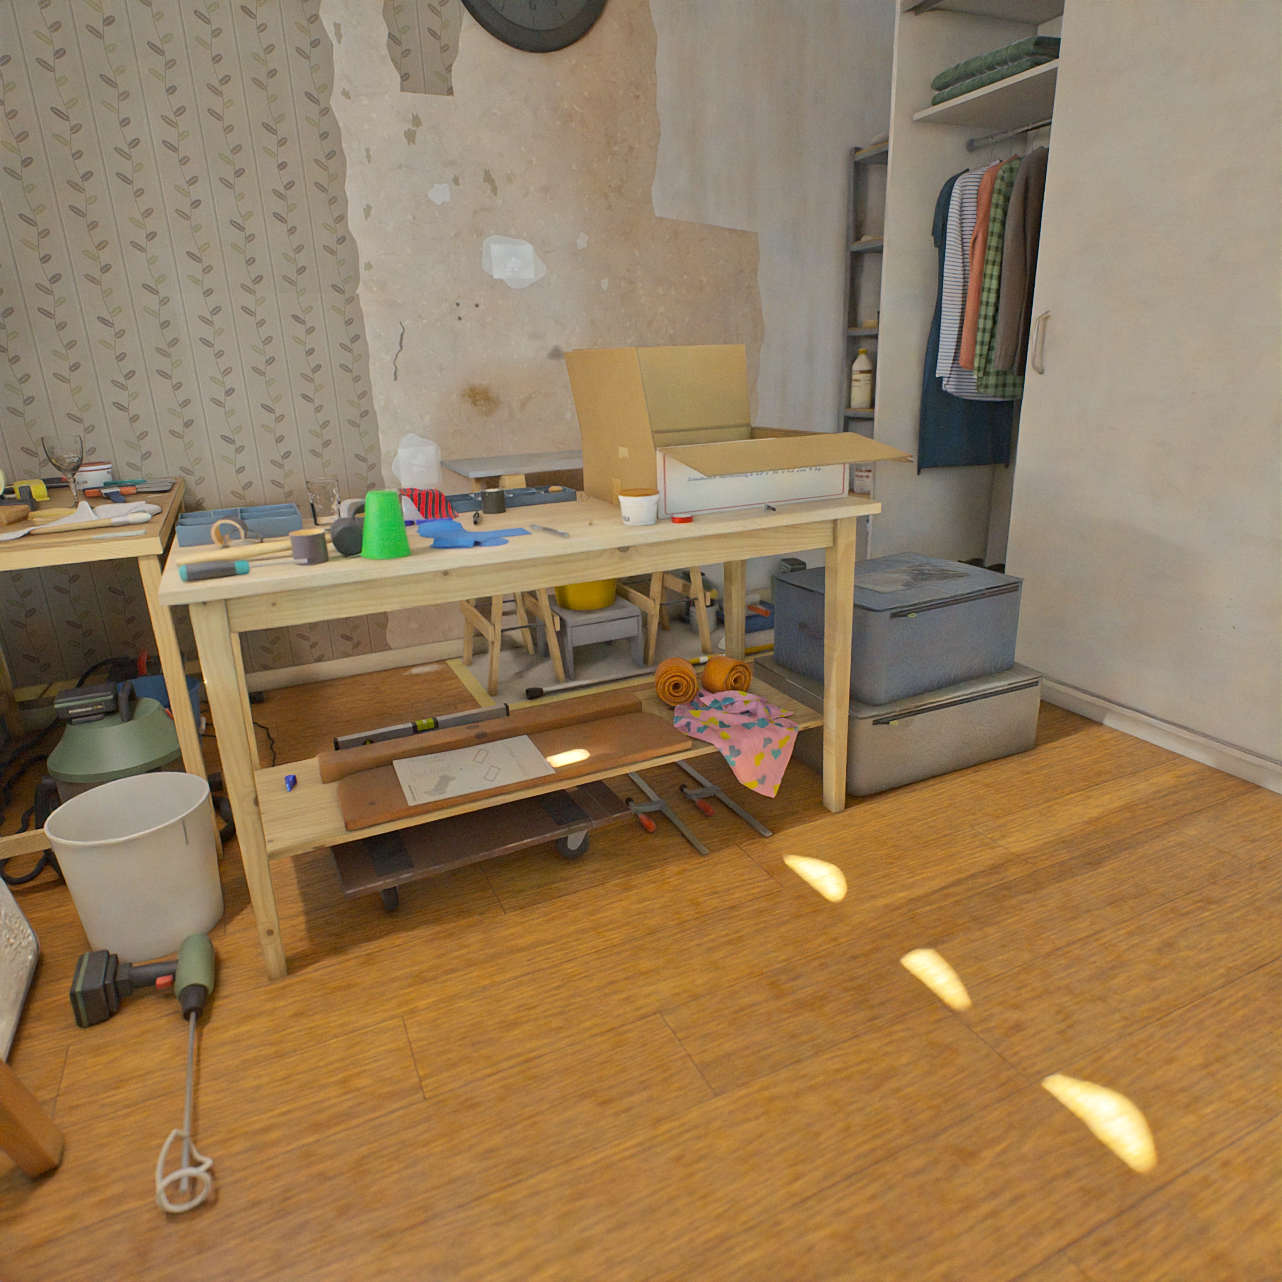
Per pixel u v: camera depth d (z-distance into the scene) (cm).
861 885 173.8
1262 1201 107.1
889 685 205.6
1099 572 235.8
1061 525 244.4
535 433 309.5
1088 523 236.4
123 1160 118.5
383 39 256.4
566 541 150.7
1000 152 296.3
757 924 163.0
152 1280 102.6
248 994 149.4
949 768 218.0
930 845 186.9
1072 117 221.2
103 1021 144.4
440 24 261.6
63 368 245.2
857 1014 139.9
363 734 188.6
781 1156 115.5
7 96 224.2
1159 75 200.1
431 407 291.6
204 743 252.7
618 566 161.8
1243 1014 136.9
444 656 317.2
